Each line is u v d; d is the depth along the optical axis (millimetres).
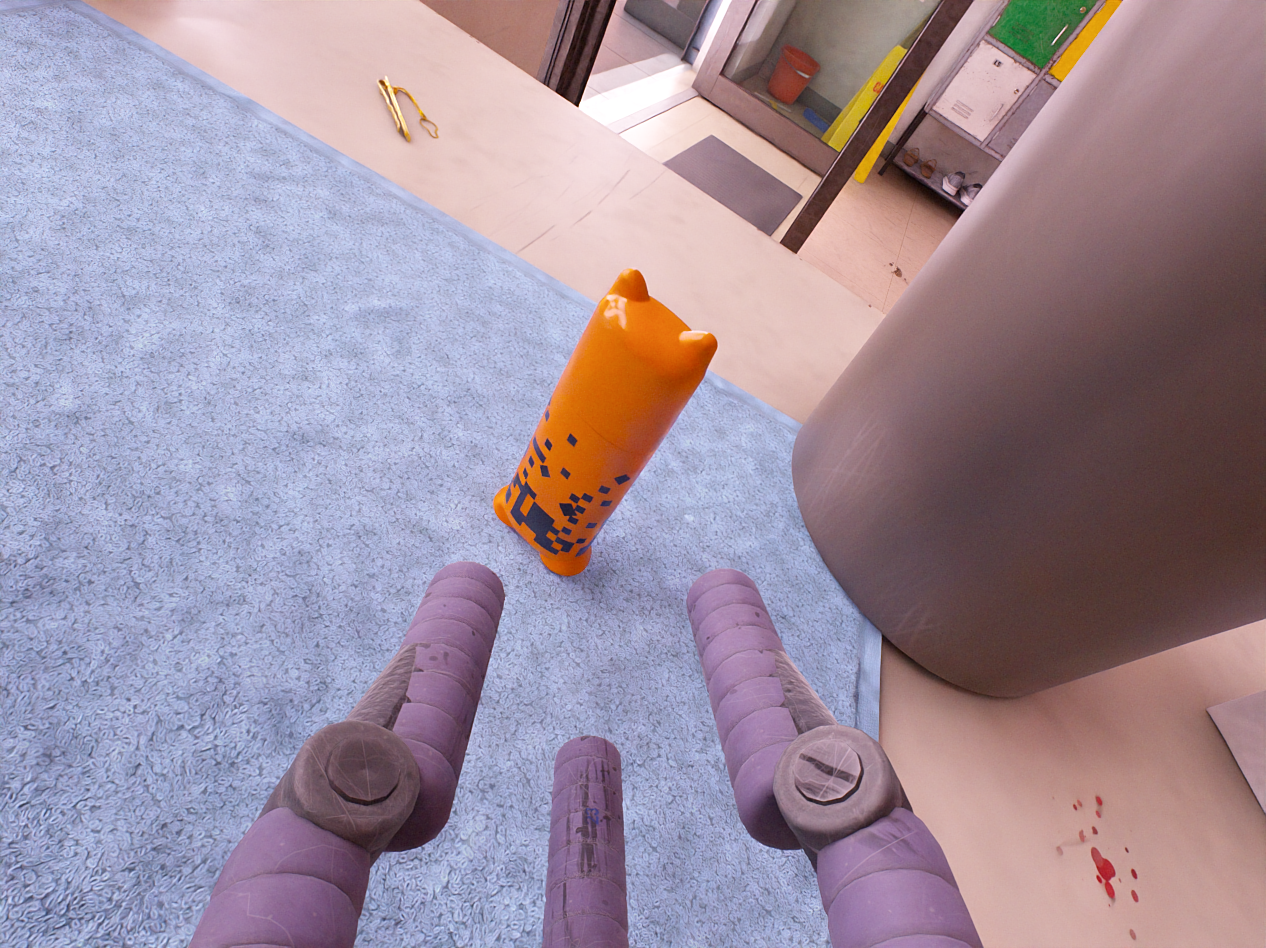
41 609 162
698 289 405
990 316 206
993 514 218
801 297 458
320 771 68
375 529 212
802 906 193
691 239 444
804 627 262
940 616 251
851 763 74
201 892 142
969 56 3522
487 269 322
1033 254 192
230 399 220
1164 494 184
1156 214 163
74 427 193
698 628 113
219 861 147
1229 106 148
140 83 303
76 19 313
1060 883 241
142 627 168
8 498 174
